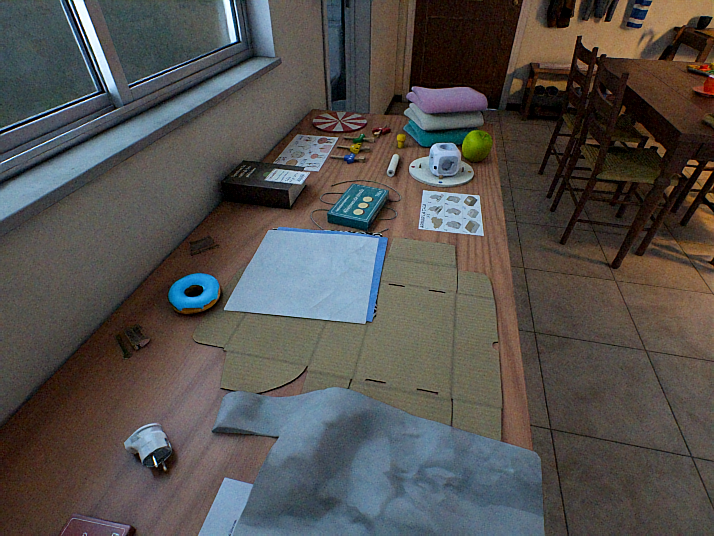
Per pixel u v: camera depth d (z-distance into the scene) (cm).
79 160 64.7
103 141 71.0
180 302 70.6
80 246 65.2
